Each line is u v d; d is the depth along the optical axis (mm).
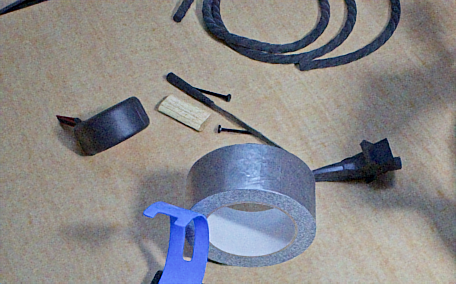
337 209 917
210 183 805
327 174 923
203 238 830
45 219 914
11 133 973
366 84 1004
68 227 909
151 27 1053
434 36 1042
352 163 923
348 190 929
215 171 809
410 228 905
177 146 961
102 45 1039
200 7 1069
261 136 954
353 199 923
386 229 904
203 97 983
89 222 912
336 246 894
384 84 1003
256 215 892
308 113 983
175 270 853
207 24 1036
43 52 1034
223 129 965
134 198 927
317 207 919
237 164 804
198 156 954
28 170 947
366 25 1051
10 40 1045
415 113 982
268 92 999
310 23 1053
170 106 976
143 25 1055
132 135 910
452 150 955
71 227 909
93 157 954
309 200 820
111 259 889
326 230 904
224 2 1073
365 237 900
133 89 1003
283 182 802
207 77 1011
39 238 903
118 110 901
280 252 863
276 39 1040
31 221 913
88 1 1077
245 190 791
